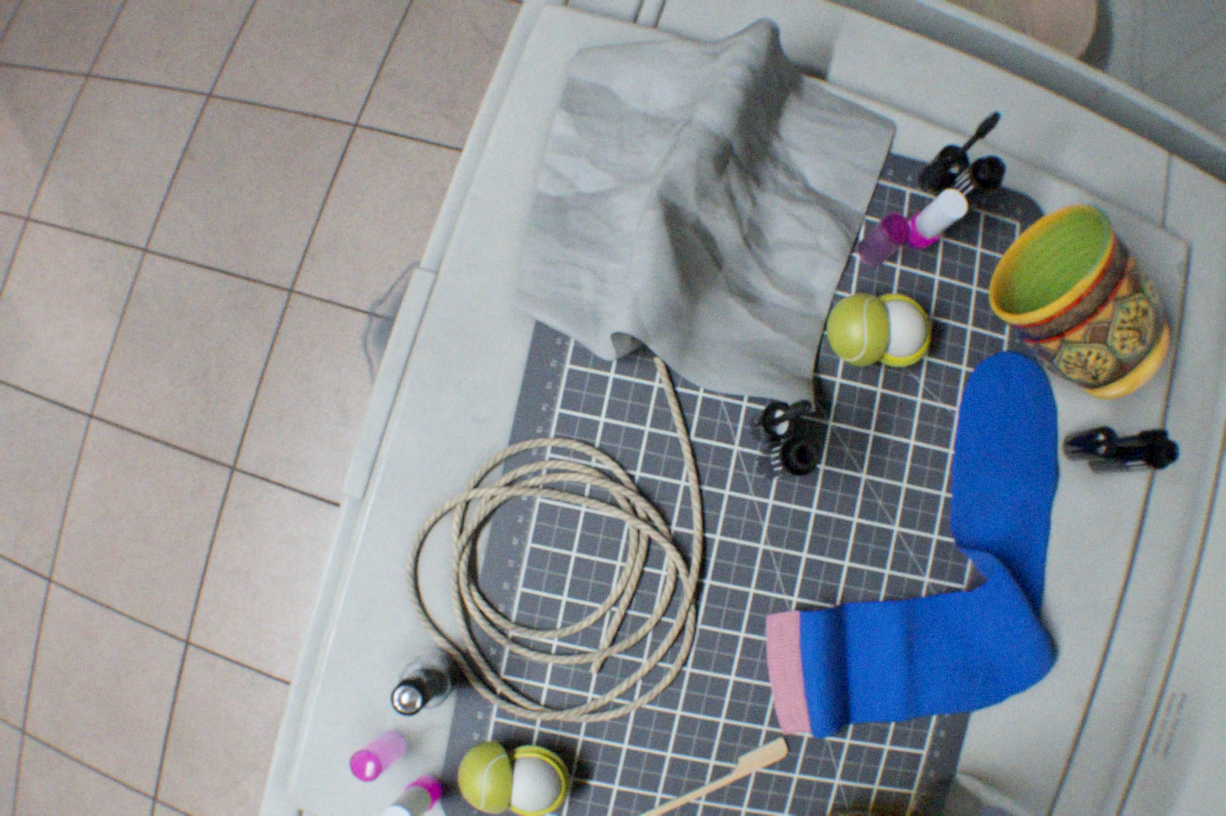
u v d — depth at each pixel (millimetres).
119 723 1445
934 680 511
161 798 1440
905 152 528
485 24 1489
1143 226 527
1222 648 486
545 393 520
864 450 519
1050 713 516
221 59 1489
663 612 515
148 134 1484
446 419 522
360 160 1480
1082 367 461
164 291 1472
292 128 1483
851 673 511
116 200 1479
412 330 526
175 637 1453
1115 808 527
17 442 1463
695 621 515
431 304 526
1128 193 552
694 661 514
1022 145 553
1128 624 541
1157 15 878
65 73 1492
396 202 1477
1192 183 553
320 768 515
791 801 511
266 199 1478
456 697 514
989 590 489
